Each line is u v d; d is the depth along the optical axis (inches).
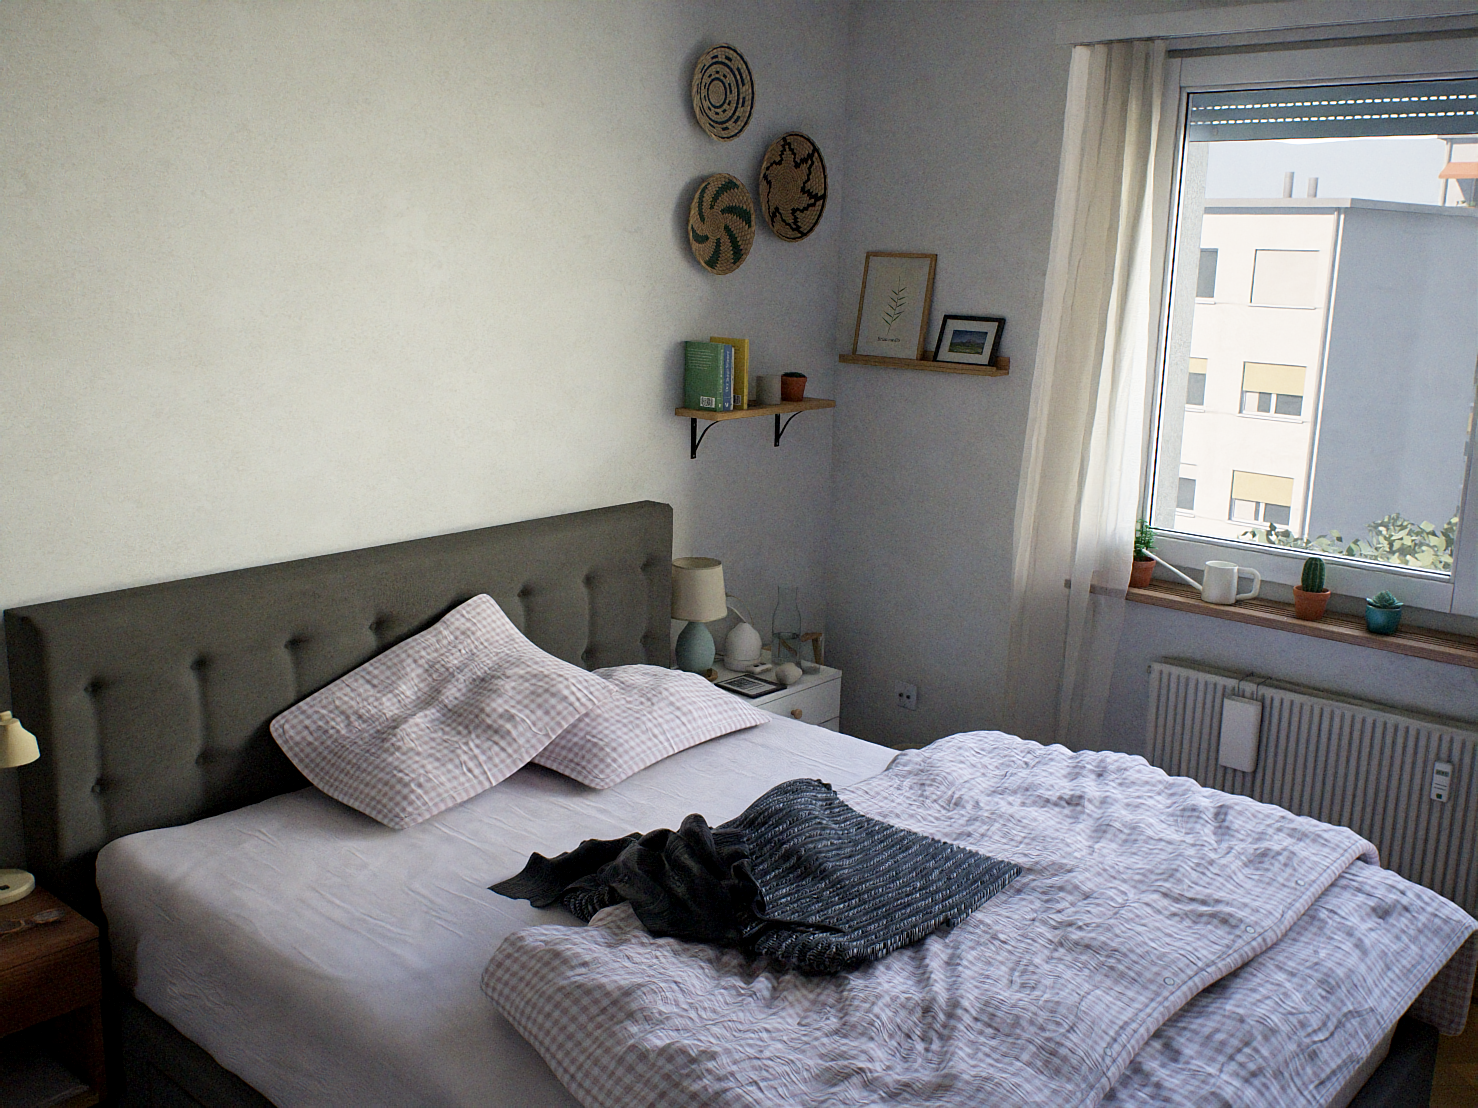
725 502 171.98
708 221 161.34
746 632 164.76
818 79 172.25
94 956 101.64
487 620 132.51
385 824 112.14
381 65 126.77
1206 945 89.55
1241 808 108.41
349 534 132.24
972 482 172.64
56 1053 108.92
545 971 81.12
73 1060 106.77
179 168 114.42
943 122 167.92
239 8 116.02
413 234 132.19
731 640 164.83
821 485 185.95
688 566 162.60
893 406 178.78
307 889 102.57
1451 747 135.65
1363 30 135.80
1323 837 105.38
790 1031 77.30
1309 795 145.31
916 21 168.33
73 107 107.48
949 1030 78.25
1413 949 97.97
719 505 171.23
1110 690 164.31
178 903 101.57
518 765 119.66
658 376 159.74
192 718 114.89
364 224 128.09
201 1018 99.97
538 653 131.21
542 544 140.33
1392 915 100.17
